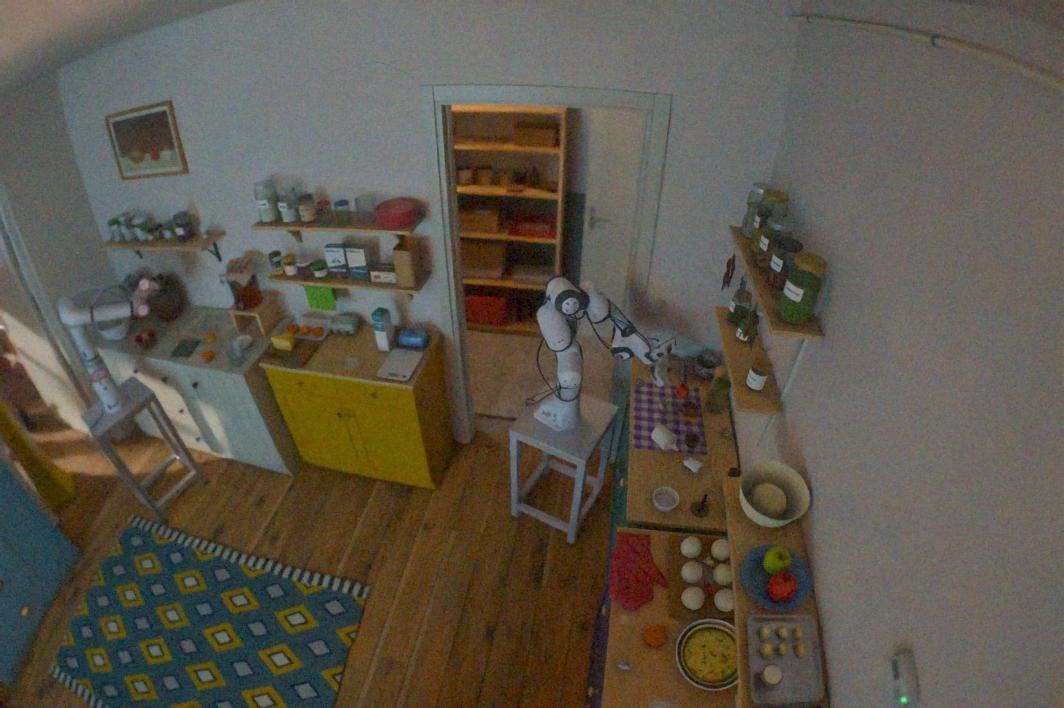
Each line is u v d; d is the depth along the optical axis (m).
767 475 1.331
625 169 3.184
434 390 2.652
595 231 3.496
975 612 0.502
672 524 1.690
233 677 1.864
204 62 1.897
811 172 1.419
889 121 0.925
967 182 0.657
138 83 1.987
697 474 1.864
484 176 3.400
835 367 1.195
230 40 1.822
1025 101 0.456
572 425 2.260
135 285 2.650
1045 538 0.395
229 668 1.898
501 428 3.260
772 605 1.052
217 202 2.377
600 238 3.523
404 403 2.384
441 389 2.780
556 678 1.986
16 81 1.302
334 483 2.872
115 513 2.534
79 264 2.529
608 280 3.722
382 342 2.463
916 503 0.751
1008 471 0.515
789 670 0.925
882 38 0.900
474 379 3.647
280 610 2.187
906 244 0.880
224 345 2.534
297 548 2.497
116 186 2.416
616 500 2.397
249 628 2.085
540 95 1.809
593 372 3.706
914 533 0.736
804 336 1.268
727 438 2.009
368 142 2.057
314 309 2.710
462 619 2.223
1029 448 0.475
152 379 2.586
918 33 0.693
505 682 1.972
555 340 1.981
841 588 0.956
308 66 1.871
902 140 0.876
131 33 1.609
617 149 3.110
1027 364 0.503
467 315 4.032
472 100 1.866
